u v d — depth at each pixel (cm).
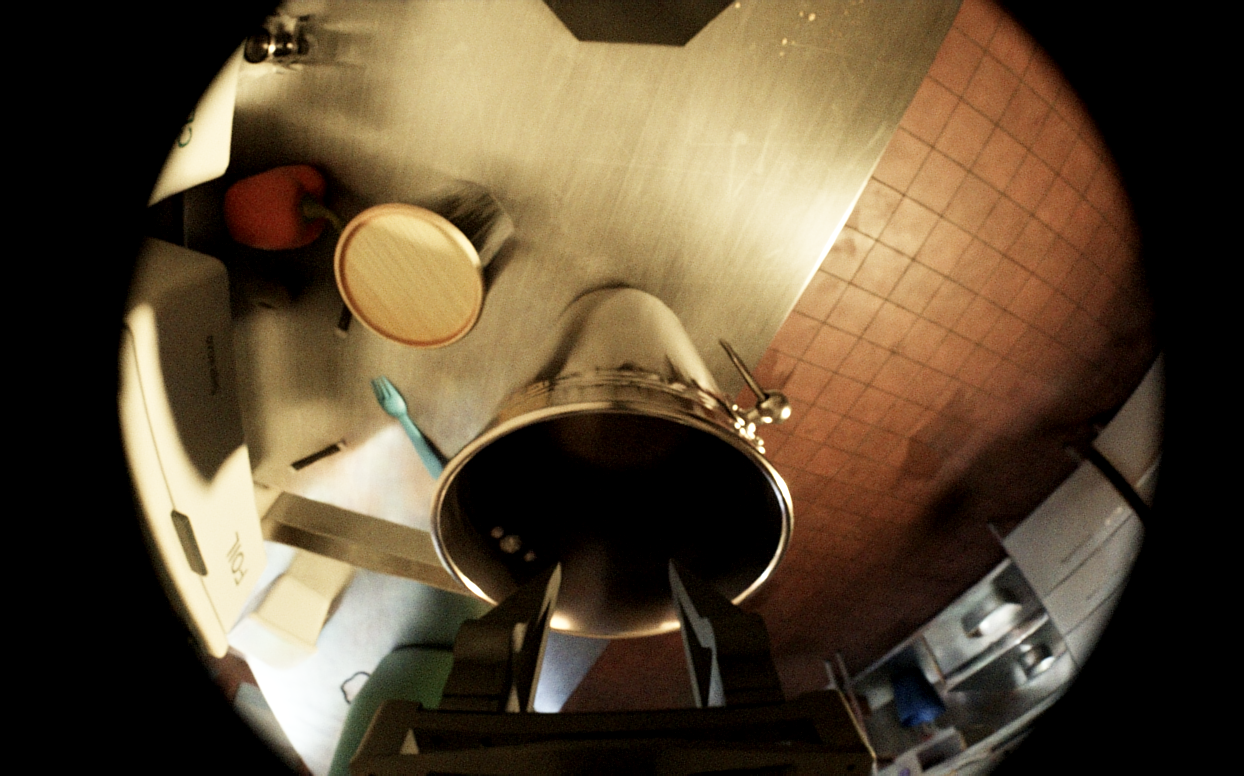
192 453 29.9
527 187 40.5
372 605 76.7
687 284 45.9
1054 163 119.8
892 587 236.7
